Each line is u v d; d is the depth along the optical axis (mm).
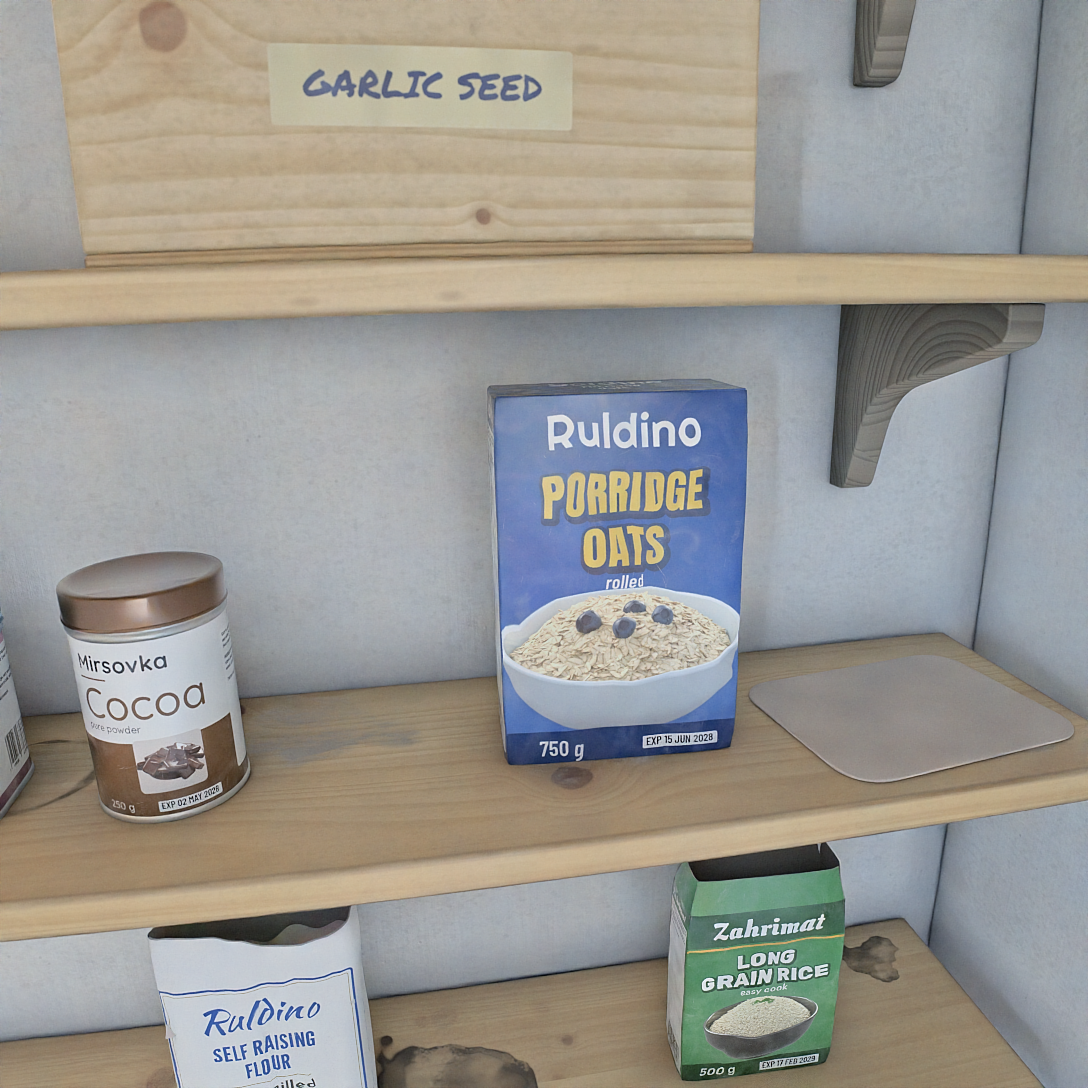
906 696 556
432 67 325
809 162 553
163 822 440
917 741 499
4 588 541
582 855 421
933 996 654
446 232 343
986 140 568
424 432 560
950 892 721
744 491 457
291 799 461
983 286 374
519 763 489
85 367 513
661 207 351
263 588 570
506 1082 593
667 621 472
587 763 491
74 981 628
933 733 507
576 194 345
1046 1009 607
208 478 544
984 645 661
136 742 427
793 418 600
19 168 477
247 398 535
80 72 309
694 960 557
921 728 514
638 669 479
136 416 526
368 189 334
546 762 490
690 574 467
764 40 527
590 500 449
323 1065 504
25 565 539
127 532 545
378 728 537
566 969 701
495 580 477
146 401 525
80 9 303
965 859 698
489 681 601
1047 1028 606
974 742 495
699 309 568
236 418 537
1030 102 566
